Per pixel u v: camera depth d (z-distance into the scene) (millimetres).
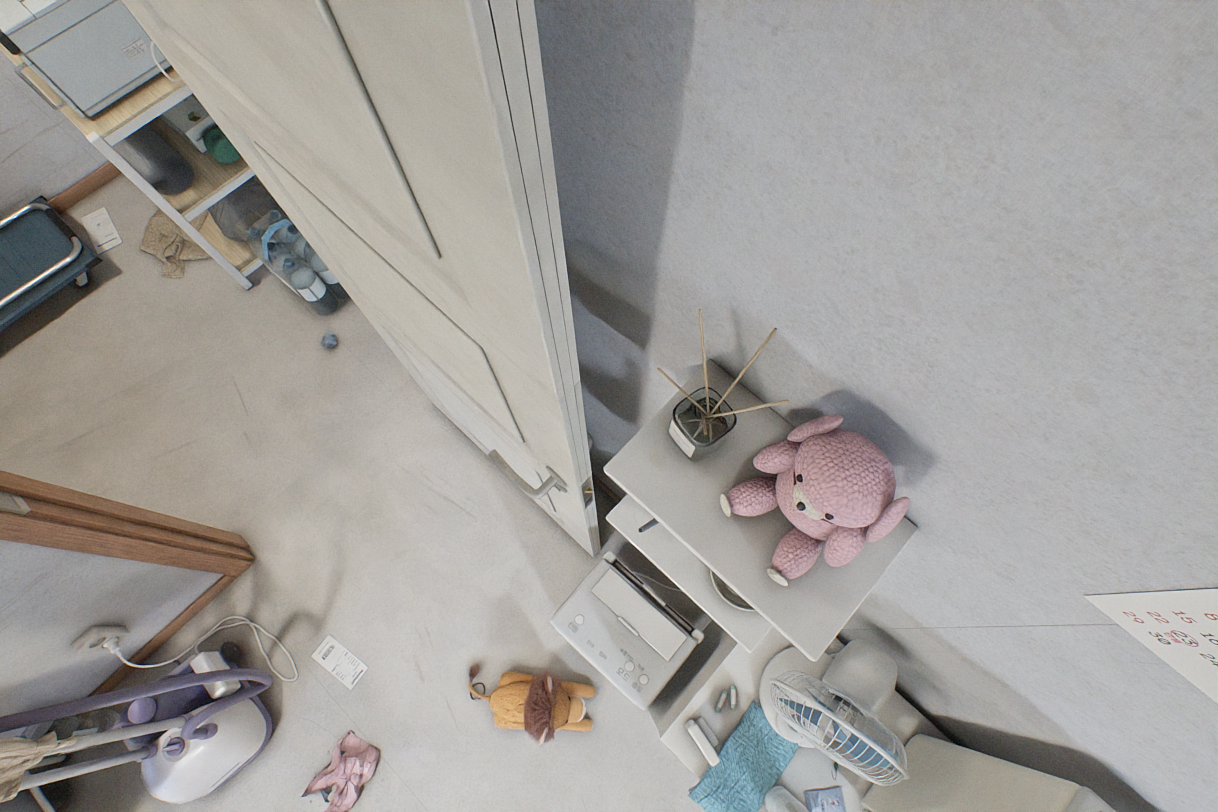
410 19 294
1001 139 344
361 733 1909
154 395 2289
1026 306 410
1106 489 476
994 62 319
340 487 2172
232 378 2312
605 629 1485
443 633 2008
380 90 388
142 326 2386
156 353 2347
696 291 709
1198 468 405
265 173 1044
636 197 657
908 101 367
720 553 723
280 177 976
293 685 1955
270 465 2199
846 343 578
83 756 1888
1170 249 323
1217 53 257
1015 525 594
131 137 2142
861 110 393
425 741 1902
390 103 392
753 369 746
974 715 1085
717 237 604
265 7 441
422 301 858
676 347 862
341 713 1928
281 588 2056
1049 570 607
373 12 316
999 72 320
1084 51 288
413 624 2017
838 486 574
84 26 1579
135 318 2398
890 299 495
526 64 299
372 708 1933
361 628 2013
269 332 2377
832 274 523
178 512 2142
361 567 2079
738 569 717
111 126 1726
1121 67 283
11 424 2251
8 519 1242
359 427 2247
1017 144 340
